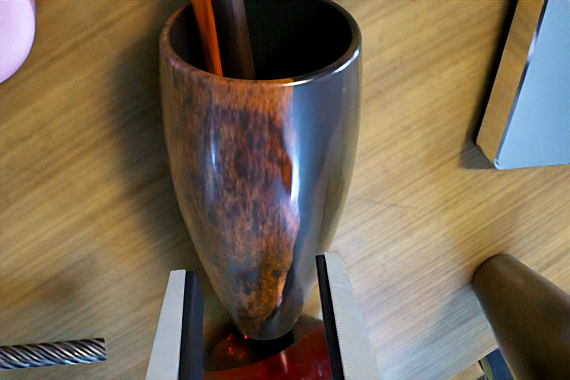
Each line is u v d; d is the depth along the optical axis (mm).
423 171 222
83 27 149
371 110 197
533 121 204
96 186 177
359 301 251
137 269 200
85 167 172
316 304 242
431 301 270
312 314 245
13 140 159
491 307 251
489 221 252
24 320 195
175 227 196
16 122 156
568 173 255
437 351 297
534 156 215
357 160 207
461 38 193
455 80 203
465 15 189
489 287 256
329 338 115
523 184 247
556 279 302
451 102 208
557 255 289
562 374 208
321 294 124
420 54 192
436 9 184
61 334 205
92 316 205
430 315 276
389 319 266
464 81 204
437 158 220
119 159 175
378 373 106
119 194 182
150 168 181
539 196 256
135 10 152
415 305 267
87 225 184
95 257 192
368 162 210
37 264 185
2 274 182
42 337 202
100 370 222
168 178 185
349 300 121
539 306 232
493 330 249
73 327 205
